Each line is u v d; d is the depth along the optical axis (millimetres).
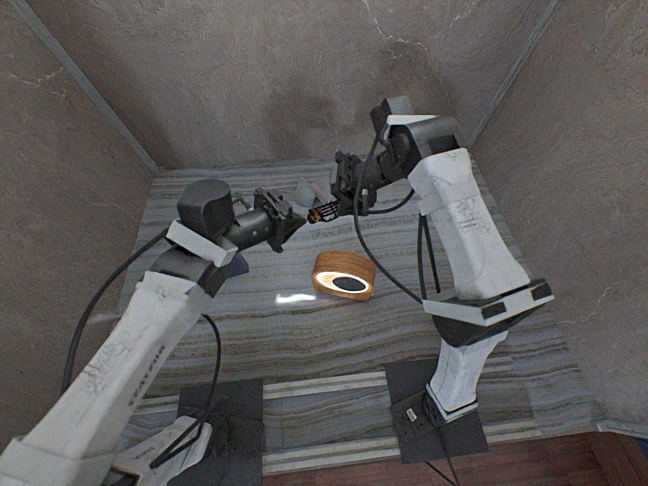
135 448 341
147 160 928
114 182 782
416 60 740
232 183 968
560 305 715
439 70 772
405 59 734
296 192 912
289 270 804
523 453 1283
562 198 682
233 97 779
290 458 566
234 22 619
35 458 205
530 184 777
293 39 663
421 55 729
